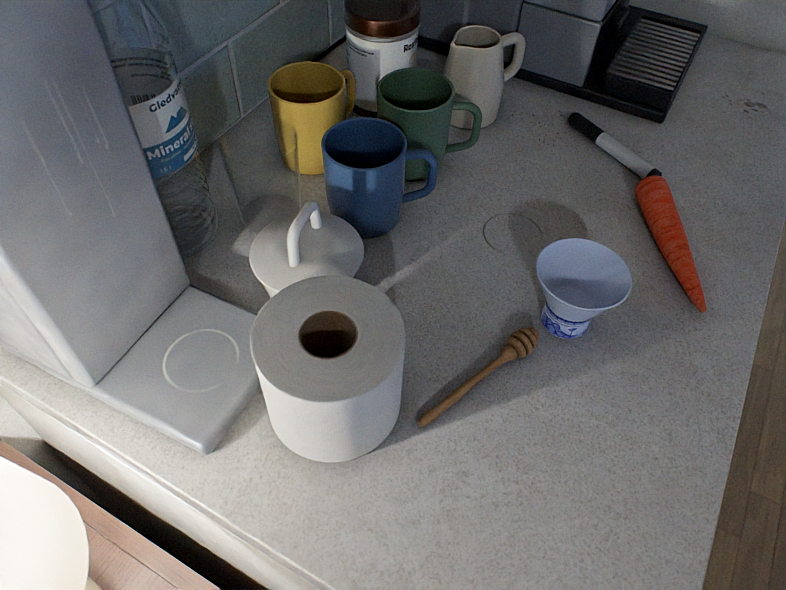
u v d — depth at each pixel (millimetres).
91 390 501
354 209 598
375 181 570
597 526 457
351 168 559
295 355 429
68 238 414
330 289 467
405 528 453
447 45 849
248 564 546
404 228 647
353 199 588
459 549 444
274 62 770
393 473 479
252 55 727
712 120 781
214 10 644
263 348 432
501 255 626
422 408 515
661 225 623
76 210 411
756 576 1290
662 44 814
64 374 499
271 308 454
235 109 740
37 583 358
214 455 485
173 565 545
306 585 468
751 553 1319
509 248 632
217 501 462
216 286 592
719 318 582
